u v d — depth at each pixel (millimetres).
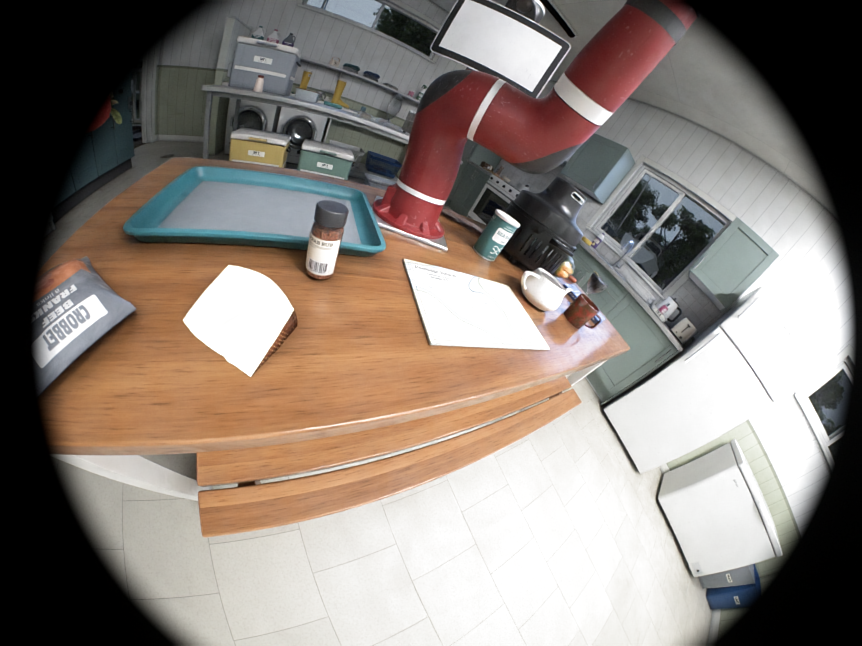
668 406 1359
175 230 191
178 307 174
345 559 546
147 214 184
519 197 705
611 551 919
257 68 779
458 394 295
